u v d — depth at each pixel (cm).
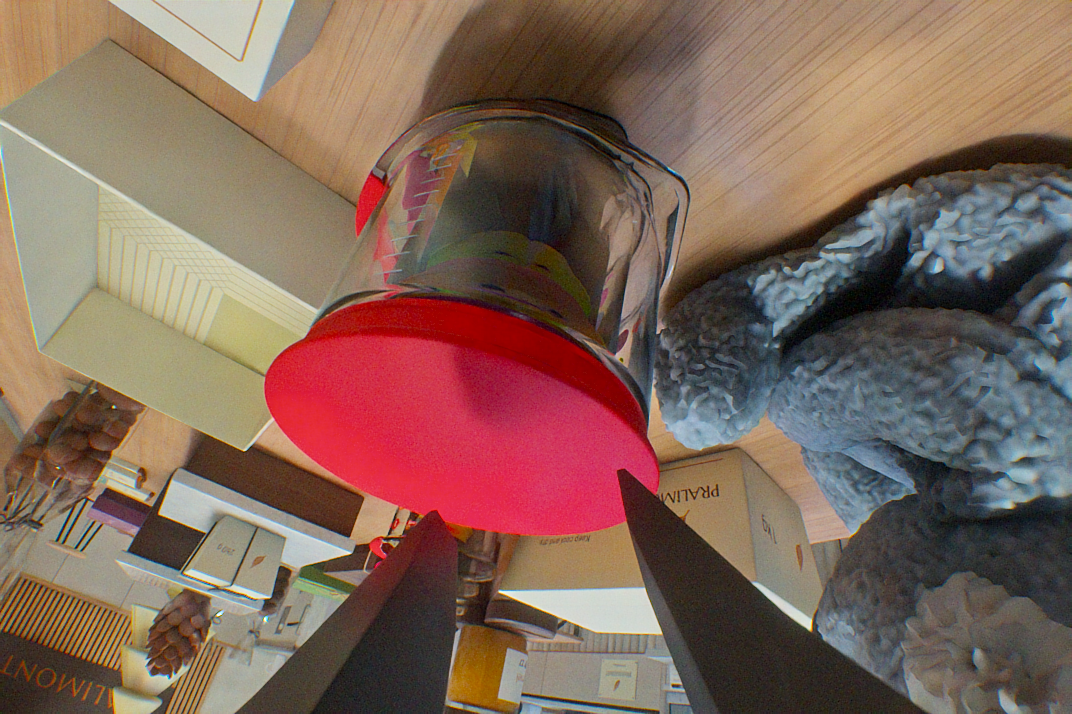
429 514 8.7
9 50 18.1
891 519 15.0
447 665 7.7
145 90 17.4
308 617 373.4
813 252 17.3
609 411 8.5
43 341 27.1
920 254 14.5
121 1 12.4
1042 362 11.6
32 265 21.3
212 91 18.4
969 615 10.0
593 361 9.1
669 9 13.6
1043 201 12.2
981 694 8.6
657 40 14.3
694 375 18.0
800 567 30.6
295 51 14.7
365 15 15.3
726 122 15.8
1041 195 12.3
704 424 18.2
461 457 11.1
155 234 25.1
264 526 48.1
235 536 47.2
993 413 11.5
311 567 84.4
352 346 8.4
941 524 13.3
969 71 12.9
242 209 18.2
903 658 11.9
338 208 21.0
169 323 32.0
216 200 17.7
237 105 18.7
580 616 38.7
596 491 11.2
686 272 21.1
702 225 19.1
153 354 31.2
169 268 27.2
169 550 58.8
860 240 16.1
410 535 8.1
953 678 9.4
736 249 19.6
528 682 229.8
